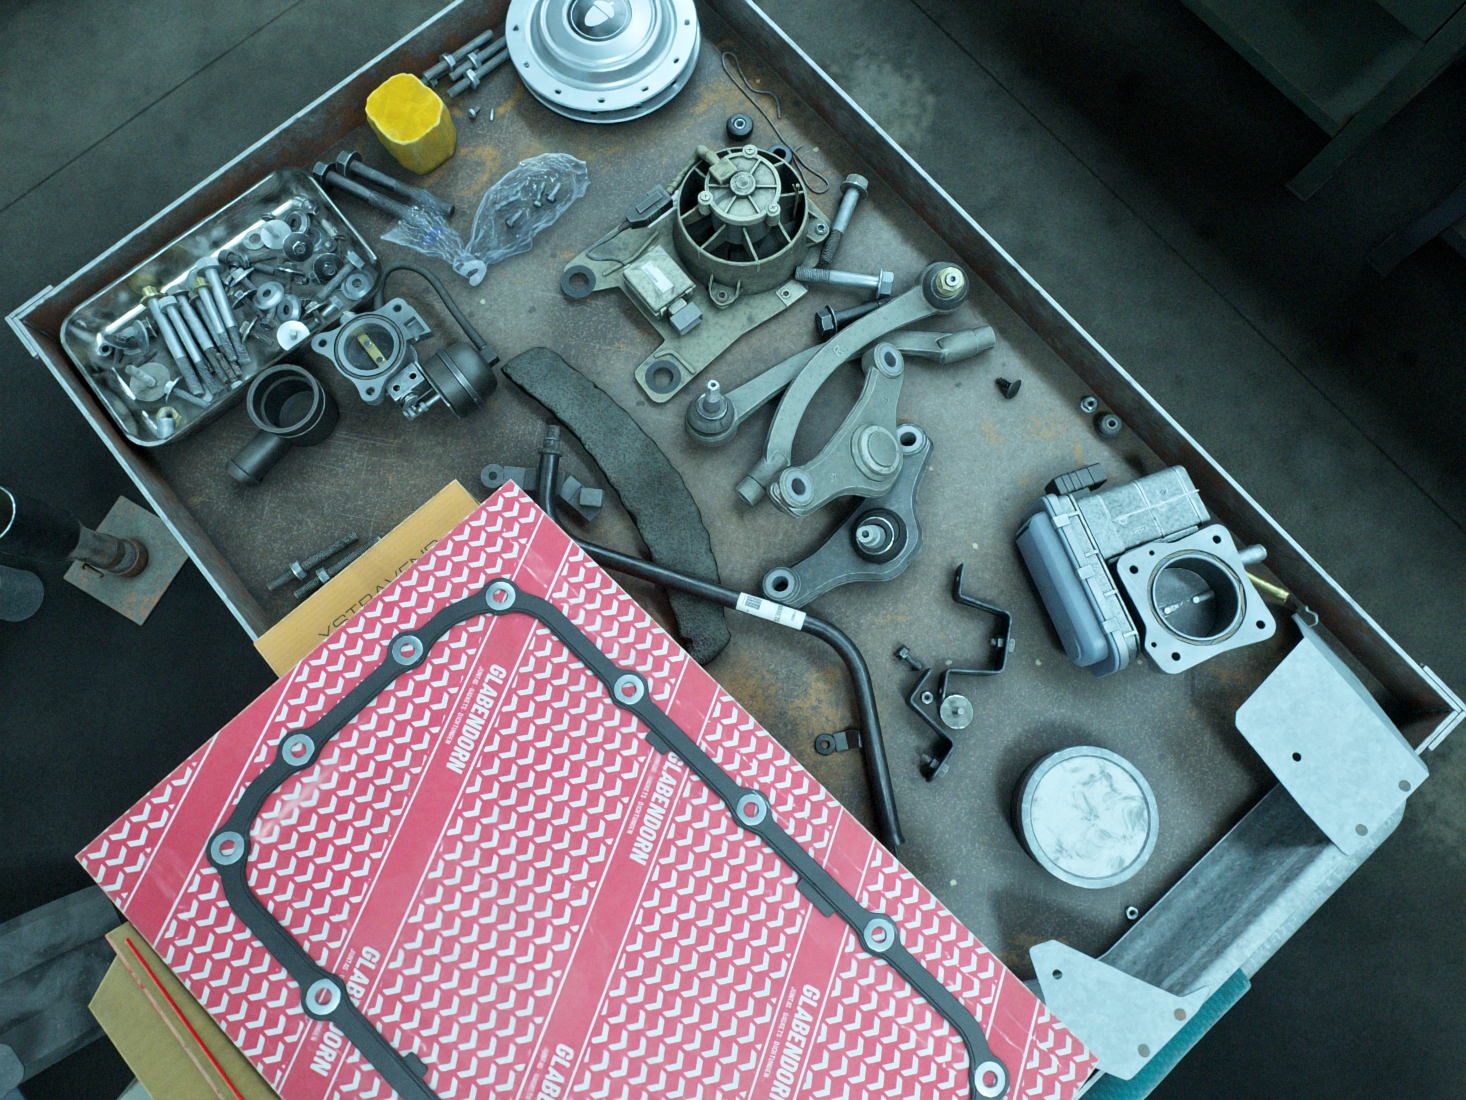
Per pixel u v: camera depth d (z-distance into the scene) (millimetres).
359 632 567
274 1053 500
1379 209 1790
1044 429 794
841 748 740
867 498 761
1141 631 700
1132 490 726
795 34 1870
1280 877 669
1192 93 1841
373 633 568
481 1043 511
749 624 762
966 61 1856
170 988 505
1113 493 726
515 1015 517
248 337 808
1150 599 699
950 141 1821
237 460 762
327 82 1852
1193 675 753
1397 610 1636
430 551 585
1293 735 683
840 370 805
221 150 1823
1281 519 1669
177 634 1636
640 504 766
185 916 514
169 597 1649
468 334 780
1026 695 750
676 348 803
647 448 774
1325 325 1742
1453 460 1690
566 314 817
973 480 786
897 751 742
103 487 1689
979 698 750
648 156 847
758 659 757
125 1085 1492
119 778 1587
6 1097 1488
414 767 548
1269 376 1723
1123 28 1871
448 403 754
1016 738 744
